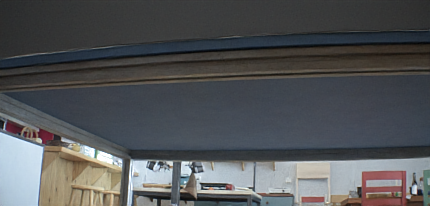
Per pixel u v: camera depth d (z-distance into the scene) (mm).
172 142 1934
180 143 1950
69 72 977
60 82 965
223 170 5426
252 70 852
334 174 5112
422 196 3667
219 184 5070
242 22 869
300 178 5114
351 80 1017
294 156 2004
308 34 833
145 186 5322
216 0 898
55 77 971
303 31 830
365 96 1138
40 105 1382
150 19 926
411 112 1278
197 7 905
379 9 803
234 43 867
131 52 922
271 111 1336
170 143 1962
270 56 851
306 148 1959
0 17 1061
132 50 923
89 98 1273
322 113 1334
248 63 859
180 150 2144
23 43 1009
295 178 5205
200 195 3963
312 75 856
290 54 841
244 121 1480
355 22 809
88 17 974
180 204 5421
